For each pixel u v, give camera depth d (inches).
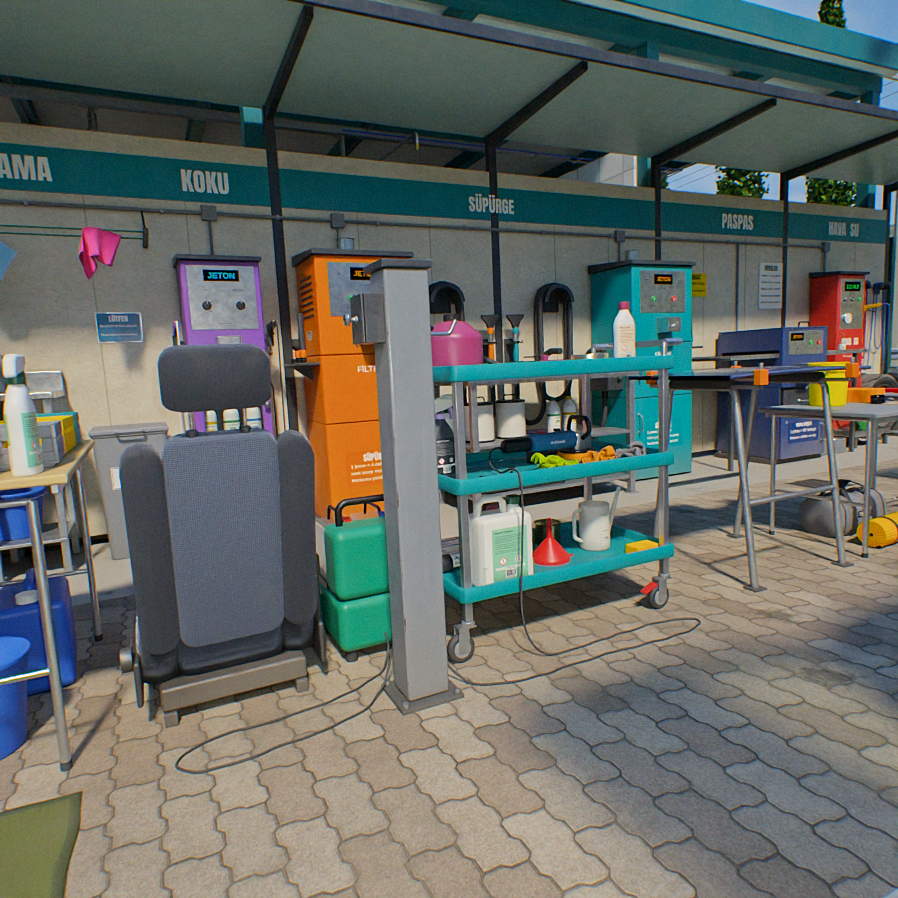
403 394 62.47
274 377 149.82
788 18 205.93
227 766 57.66
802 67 223.09
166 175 135.93
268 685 69.08
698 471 189.73
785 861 44.22
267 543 63.29
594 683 69.26
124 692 72.39
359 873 44.85
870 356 247.90
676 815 49.01
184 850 47.87
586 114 159.92
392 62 128.47
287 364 143.23
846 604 87.33
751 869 43.66
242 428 59.84
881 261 245.06
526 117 153.05
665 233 197.32
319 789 53.98
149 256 136.04
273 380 149.79
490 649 78.61
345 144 270.99
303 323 137.05
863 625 80.59
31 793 55.47
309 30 115.45
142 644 61.46
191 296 129.45
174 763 58.64
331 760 57.88
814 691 65.70
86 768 58.60
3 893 44.58
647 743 58.18
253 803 52.66
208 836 49.18
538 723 62.16
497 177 170.23
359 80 135.03
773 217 217.16
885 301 244.53
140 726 65.16
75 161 128.64
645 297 173.05
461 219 166.83
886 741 56.99
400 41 120.94
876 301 242.82
